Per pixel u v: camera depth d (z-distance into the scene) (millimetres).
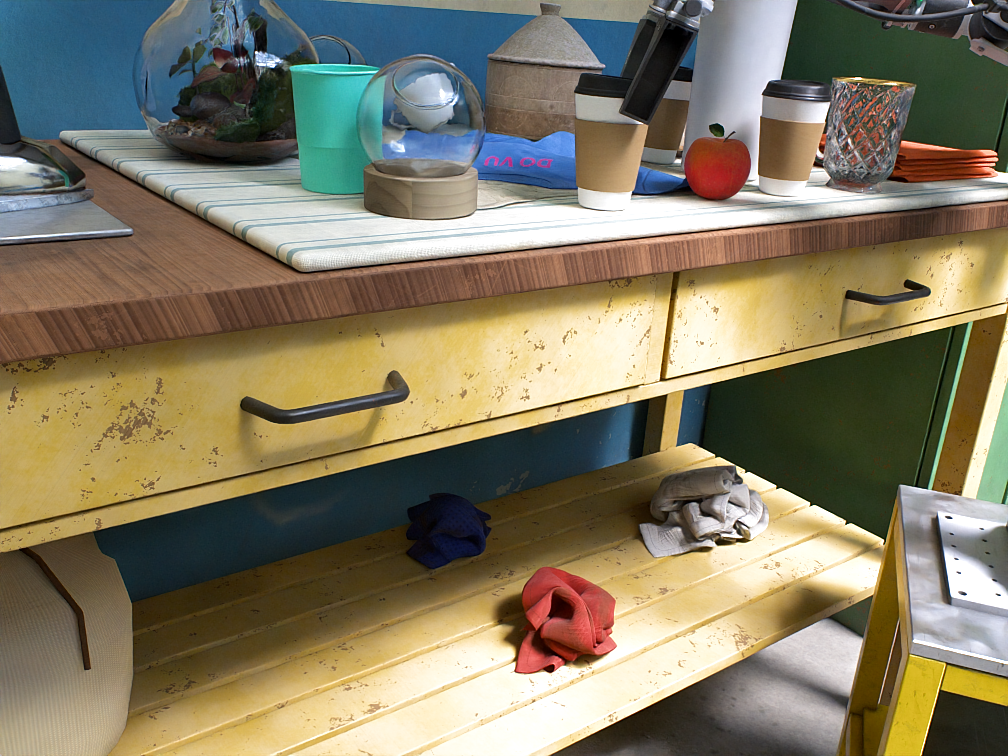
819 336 1001
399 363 691
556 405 808
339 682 1103
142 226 704
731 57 976
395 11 1272
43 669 839
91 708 890
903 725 949
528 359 765
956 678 918
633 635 1220
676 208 852
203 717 1029
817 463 1754
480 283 686
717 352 907
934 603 981
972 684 914
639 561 1390
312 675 1106
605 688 1119
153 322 553
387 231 684
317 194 799
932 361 1542
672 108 1083
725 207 874
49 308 517
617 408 1801
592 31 1477
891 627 1272
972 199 1070
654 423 1813
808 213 900
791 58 1661
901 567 1093
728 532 1434
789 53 1662
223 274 598
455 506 1338
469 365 731
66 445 566
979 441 1317
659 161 1110
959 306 1160
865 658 1298
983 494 1747
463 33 1344
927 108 1481
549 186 905
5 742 831
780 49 983
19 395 541
